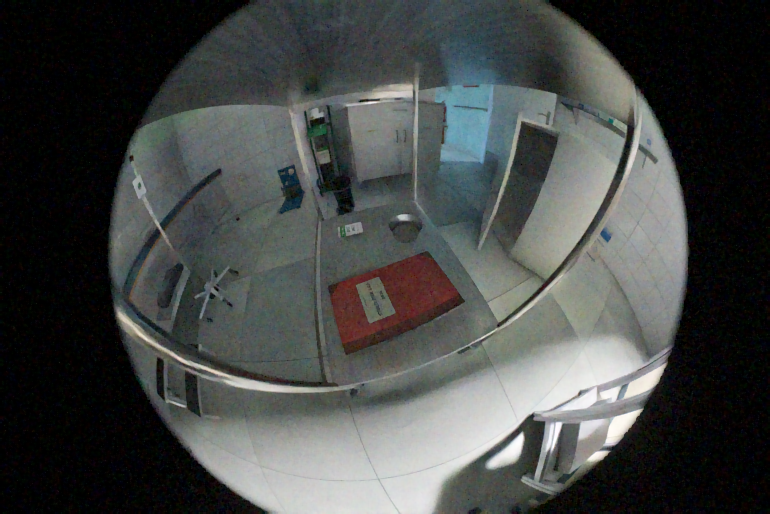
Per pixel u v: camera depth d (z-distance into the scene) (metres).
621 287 0.561
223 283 0.795
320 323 0.681
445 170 1.893
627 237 0.480
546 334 0.562
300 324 0.669
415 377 0.528
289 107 0.334
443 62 0.124
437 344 0.360
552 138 0.678
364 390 0.491
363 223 0.682
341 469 0.220
